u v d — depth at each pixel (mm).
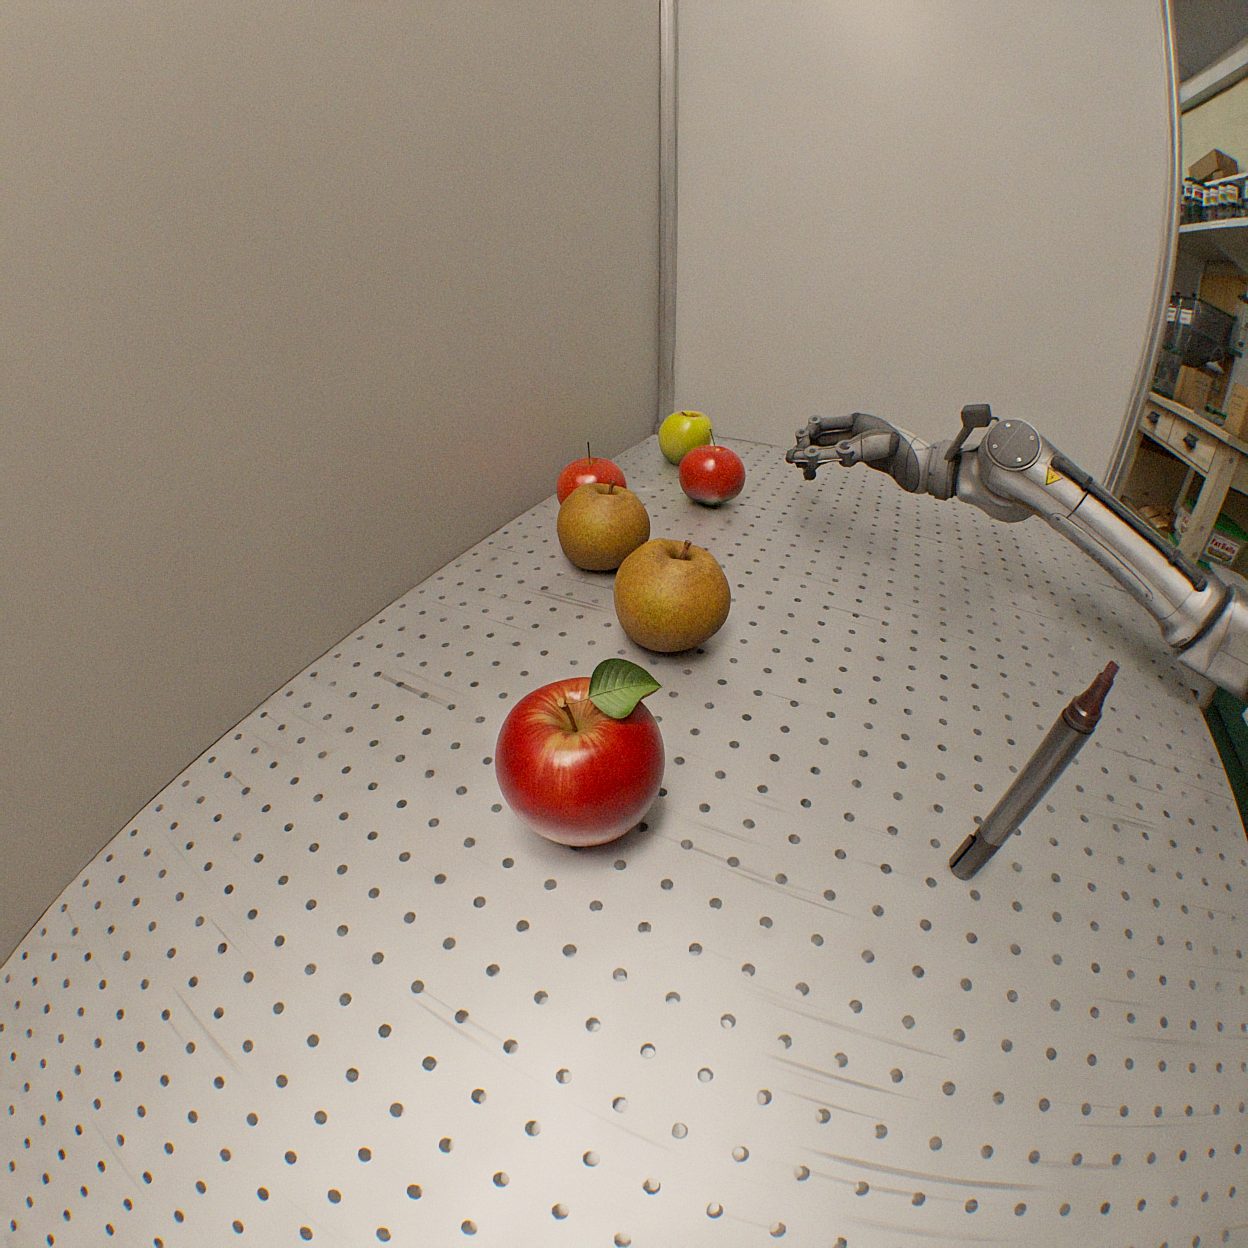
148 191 136
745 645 384
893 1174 130
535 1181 136
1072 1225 86
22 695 167
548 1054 177
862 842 254
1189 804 246
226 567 282
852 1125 149
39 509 159
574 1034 184
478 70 271
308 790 276
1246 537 1201
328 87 186
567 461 619
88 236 120
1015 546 534
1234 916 176
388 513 399
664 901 233
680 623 335
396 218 294
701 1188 135
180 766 276
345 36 165
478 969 204
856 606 426
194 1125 122
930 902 224
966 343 564
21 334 113
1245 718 959
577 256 496
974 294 521
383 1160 134
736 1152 153
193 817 252
